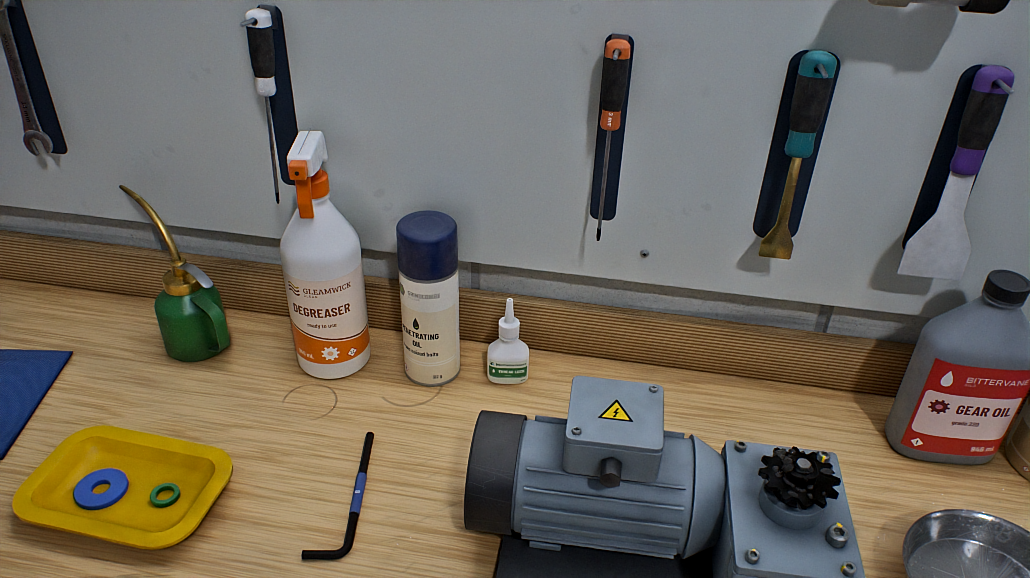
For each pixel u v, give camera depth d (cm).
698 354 98.5
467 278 100.4
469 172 89.5
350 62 84.7
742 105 80.1
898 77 76.1
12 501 78.4
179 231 104.1
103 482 82.9
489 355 95.4
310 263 87.4
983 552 78.1
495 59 81.8
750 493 69.9
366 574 75.8
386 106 86.8
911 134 78.9
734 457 73.2
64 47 89.5
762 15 75.1
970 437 85.9
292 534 79.1
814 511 66.3
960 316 81.1
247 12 80.4
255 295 105.4
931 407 84.6
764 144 81.9
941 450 87.4
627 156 85.2
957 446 86.8
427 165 89.9
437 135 87.7
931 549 78.2
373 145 89.7
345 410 93.0
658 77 80.0
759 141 81.9
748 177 84.2
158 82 89.9
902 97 77.0
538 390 96.5
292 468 85.8
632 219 89.3
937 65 74.9
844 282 89.1
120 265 106.6
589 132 84.5
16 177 100.8
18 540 77.7
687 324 96.3
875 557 78.8
